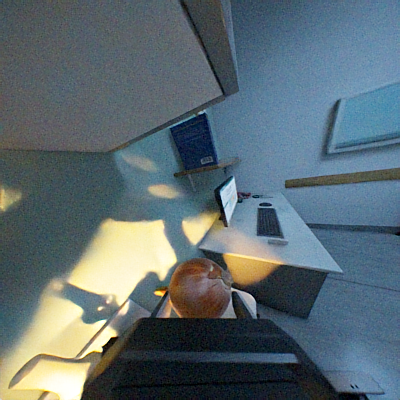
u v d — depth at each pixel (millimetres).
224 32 79
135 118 161
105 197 285
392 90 718
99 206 273
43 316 193
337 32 705
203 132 451
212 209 959
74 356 221
